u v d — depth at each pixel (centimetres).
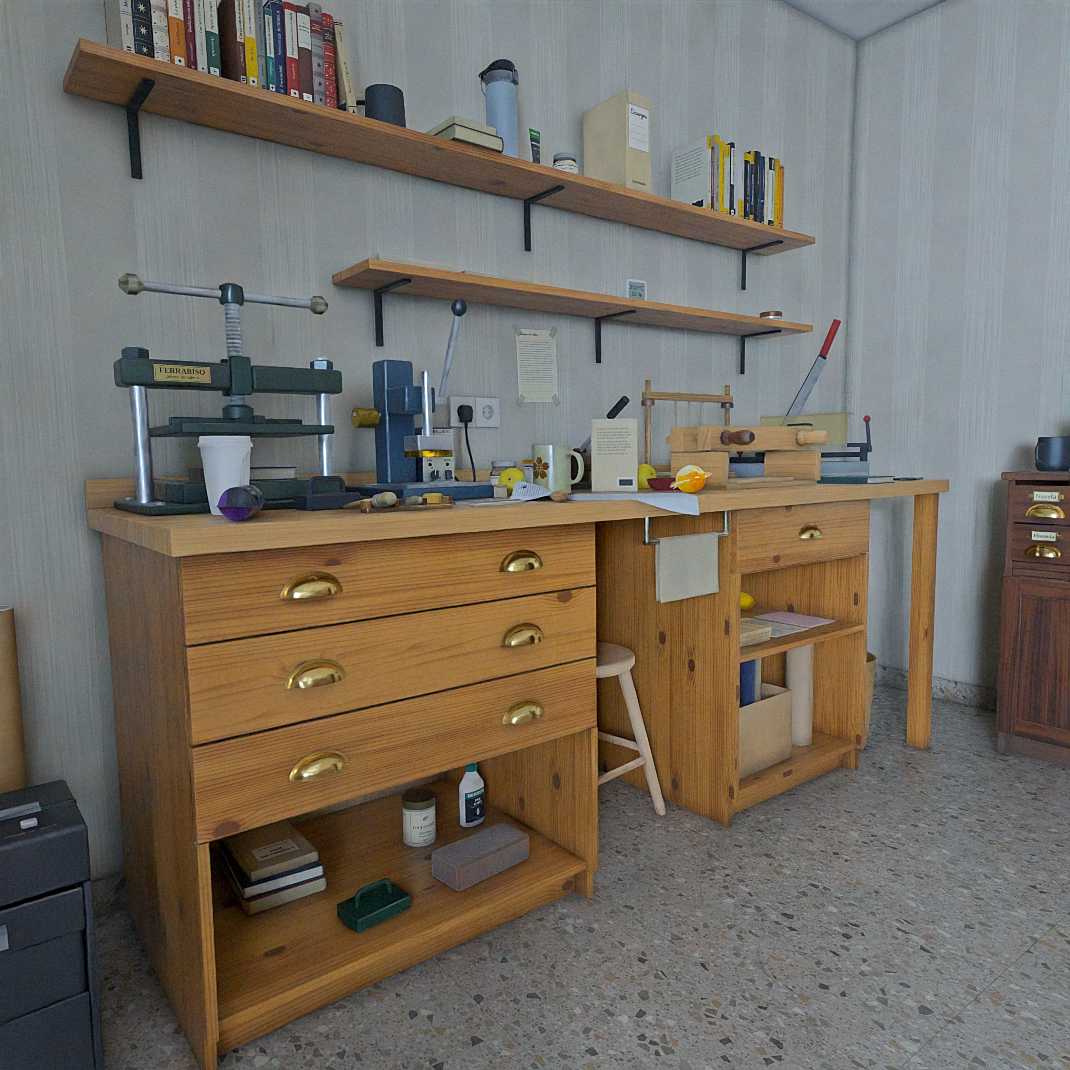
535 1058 129.9
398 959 151.6
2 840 116.6
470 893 162.6
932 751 258.9
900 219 312.5
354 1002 144.0
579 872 177.0
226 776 123.1
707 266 277.6
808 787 232.3
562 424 242.9
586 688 168.1
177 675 122.8
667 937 161.5
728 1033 134.9
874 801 222.6
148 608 135.4
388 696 139.3
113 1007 144.3
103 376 166.6
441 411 216.6
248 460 141.2
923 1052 130.4
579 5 235.3
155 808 143.0
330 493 150.5
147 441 150.5
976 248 291.6
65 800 130.1
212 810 122.2
